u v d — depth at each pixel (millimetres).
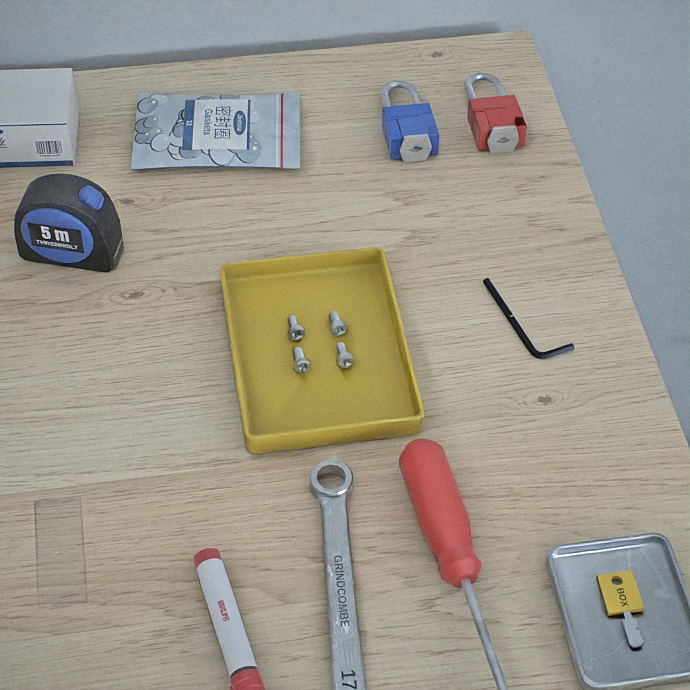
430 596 949
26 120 1159
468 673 916
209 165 1184
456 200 1176
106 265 1112
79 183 1086
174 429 1029
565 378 1064
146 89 1253
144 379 1057
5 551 965
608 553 968
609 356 1078
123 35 1287
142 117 1218
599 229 1159
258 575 957
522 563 966
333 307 1099
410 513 989
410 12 1318
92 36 1282
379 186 1184
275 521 983
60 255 1108
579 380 1063
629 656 922
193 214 1161
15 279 1115
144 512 986
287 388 1050
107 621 934
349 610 934
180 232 1148
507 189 1185
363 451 1020
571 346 1077
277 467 1011
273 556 966
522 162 1205
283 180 1187
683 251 1617
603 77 1411
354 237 1148
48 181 1088
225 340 1081
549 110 1245
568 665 920
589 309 1106
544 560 968
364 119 1234
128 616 936
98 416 1035
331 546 962
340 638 921
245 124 1205
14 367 1061
